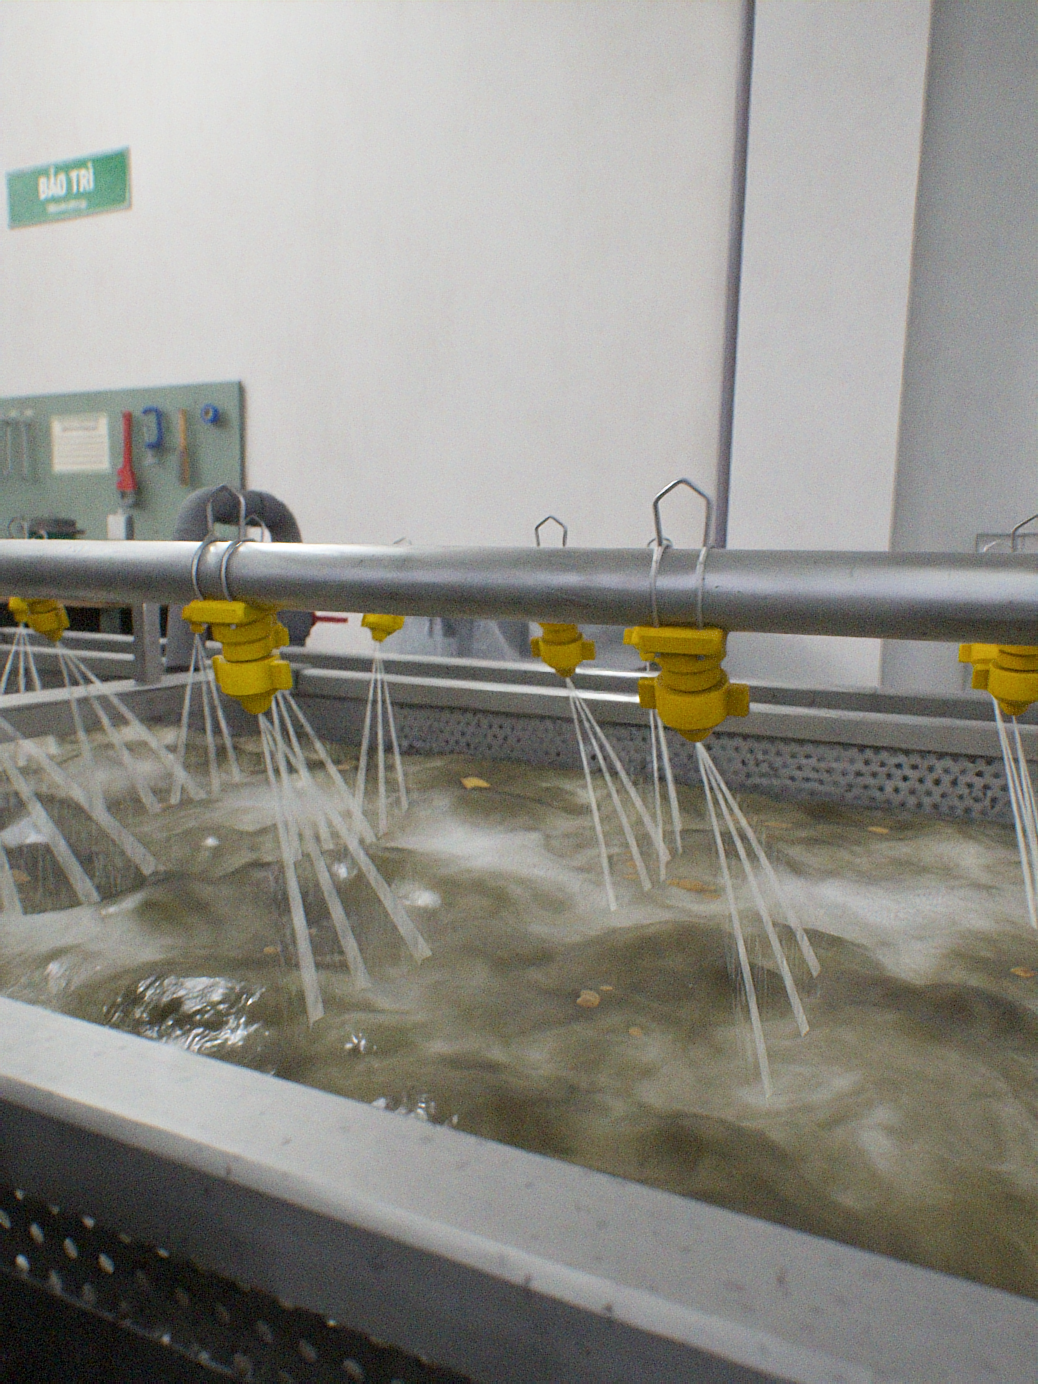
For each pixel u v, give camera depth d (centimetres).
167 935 59.5
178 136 307.9
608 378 259.2
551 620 38.3
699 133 242.0
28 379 348.0
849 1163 38.6
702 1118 39.3
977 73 215.8
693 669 36.8
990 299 220.1
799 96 208.9
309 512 304.4
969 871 78.6
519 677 131.6
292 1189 21.8
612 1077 45.0
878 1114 41.9
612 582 36.0
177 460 314.8
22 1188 25.5
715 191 242.1
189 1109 24.5
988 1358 17.3
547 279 263.0
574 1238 20.1
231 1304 27.3
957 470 227.0
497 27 260.3
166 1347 28.5
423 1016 48.6
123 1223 24.0
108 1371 29.8
